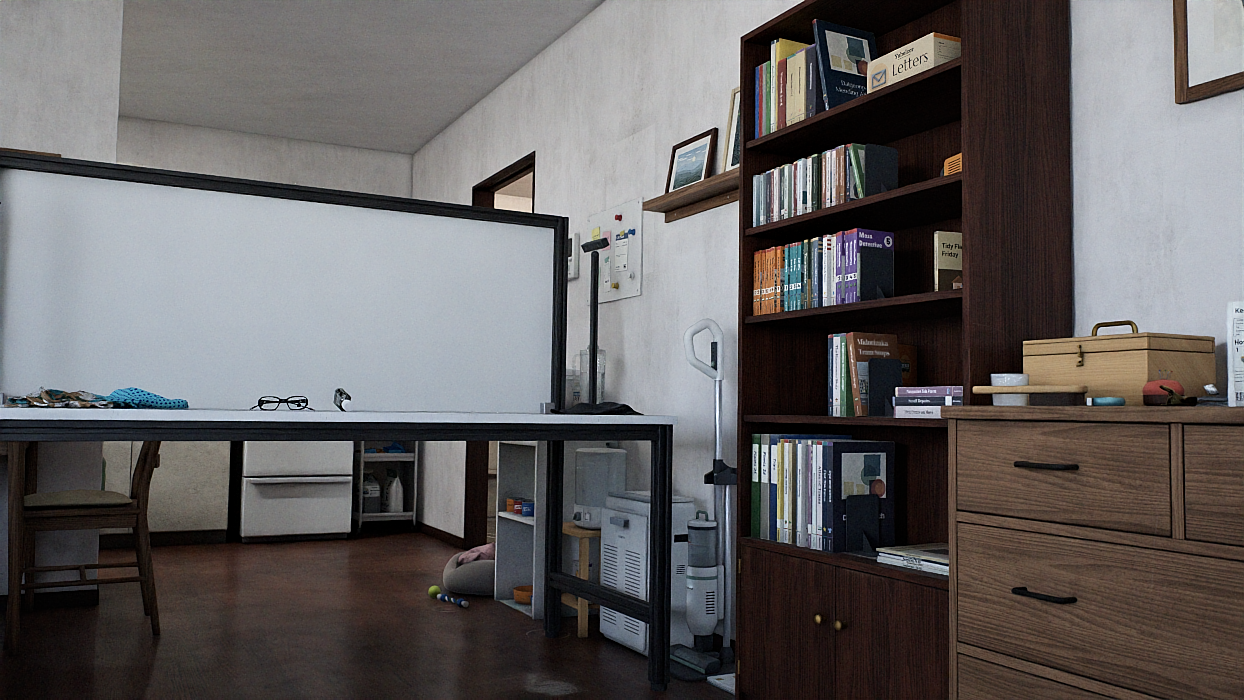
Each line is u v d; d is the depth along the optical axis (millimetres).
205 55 4912
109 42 3959
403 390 3253
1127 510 1511
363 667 2983
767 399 2668
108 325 2850
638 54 3898
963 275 1963
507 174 5228
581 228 4304
